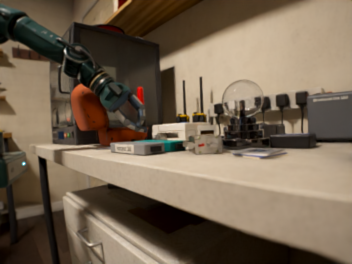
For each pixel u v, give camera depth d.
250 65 0.773
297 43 0.646
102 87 0.491
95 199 0.692
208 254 0.378
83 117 0.594
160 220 0.506
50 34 0.465
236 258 0.443
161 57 1.148
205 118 0.870
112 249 0.460
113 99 0.494
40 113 2.103
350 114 0.384
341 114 0.396
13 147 1.927
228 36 0.833
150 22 1.095
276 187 0.136
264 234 0.142
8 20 0.434
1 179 0.506
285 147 0.361
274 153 0.264
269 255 0.560
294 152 0.304
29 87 2.024
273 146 0.374
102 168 0.338
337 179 0.142
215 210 0.172
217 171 0.195
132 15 1.013
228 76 0.845
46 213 1.005
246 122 0.377
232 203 0.160
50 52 0.474
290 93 0.643
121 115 0.506
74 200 0.706
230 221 0.162
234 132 0.375
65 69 0.497
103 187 0.842
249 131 0.366
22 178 1.977
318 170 0.176
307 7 0.611
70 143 0.797
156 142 0.373
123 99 0.509
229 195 0.161
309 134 0.341
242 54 0.794
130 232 0.453
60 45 0.468
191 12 0.969
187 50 1.002
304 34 0.626
